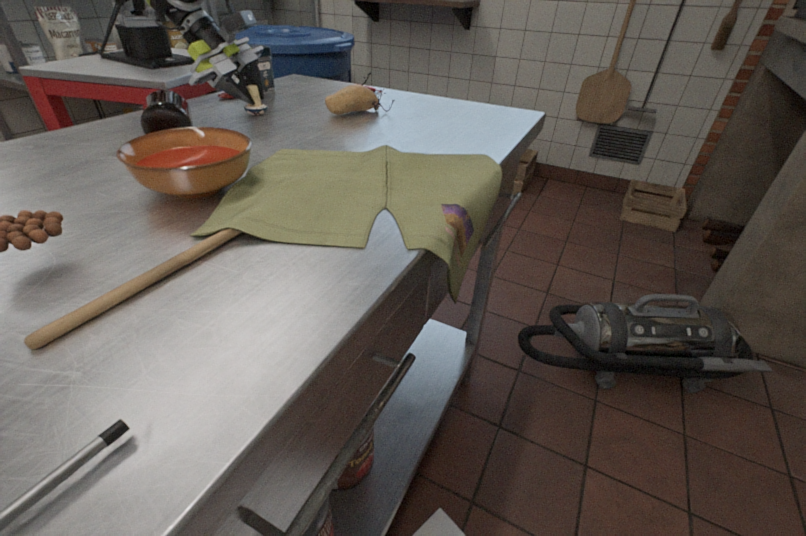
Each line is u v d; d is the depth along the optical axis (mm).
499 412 1306
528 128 807
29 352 307
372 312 360
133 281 360
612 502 1095
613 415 1313
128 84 875
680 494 1120
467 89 2812
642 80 2348
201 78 722
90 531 213
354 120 815
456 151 689
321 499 346
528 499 1093
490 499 1089
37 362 300
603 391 1387
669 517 1072
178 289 371
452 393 1119
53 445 249
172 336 324
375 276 396
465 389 1374
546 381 1417
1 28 1553
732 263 1534
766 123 2048
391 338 517
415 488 1105
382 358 474
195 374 295
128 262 403
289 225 461
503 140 743
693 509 1091
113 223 462
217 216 477
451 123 819
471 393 1362
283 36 1931
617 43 2241
